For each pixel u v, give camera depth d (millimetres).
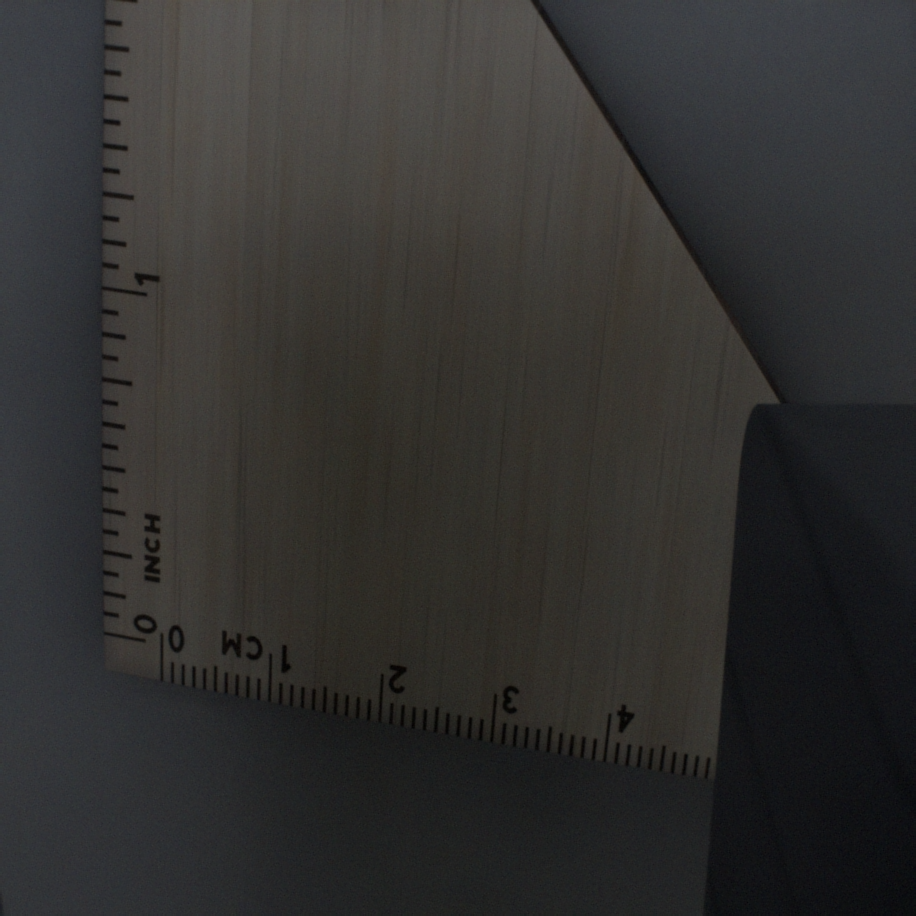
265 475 130
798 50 117
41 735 144
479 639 132
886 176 119
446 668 133
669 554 128
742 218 121
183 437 129
